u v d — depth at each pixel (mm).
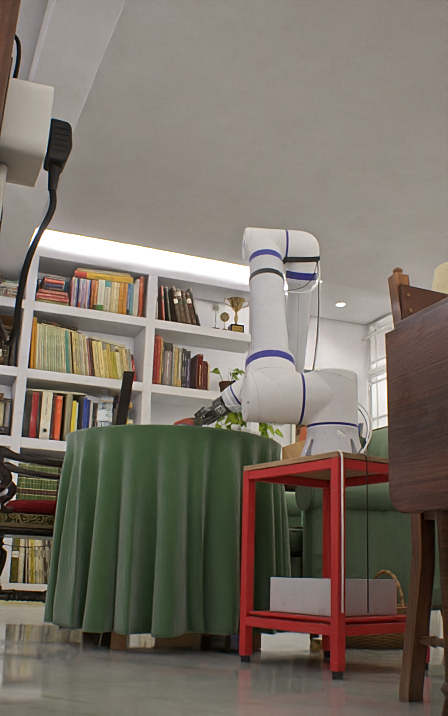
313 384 2240
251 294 2479
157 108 3748
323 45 3238
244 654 2157
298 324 2658
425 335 1364
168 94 3630
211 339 5660
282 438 6362
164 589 2288
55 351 5112
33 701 1394
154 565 2413
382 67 3367
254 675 1887
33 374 5002
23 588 4645
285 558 2723
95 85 3566
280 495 2702
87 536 2510
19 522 3064
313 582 2051
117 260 5433
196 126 3899
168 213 4888
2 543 3530
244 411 2244
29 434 4912
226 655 2319
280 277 2500
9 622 3178
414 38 3160
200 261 5693
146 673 1858
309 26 3121
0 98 580
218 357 6315
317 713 1383
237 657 2274
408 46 3214
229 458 2502
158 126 3907
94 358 5210
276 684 1742
